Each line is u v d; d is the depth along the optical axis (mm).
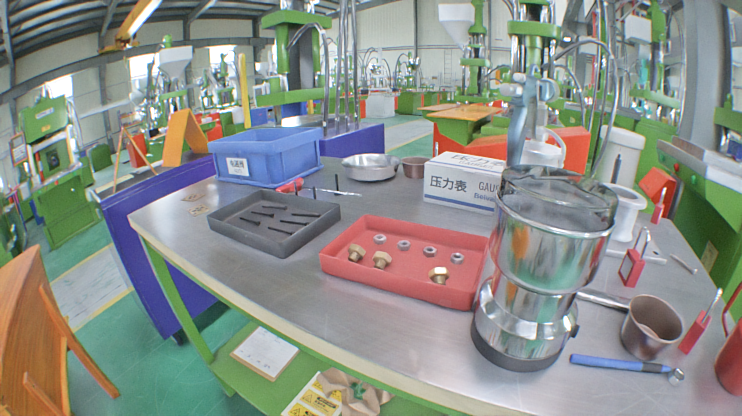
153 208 608
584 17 7595
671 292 299
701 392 152
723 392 134
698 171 812
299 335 306
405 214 538
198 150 1249
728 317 221
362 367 274
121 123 9069
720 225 874
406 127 6805
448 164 546
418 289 325
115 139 9397
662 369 191
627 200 382
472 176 516
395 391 302
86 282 1477
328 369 832
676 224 1419
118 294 1422
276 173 650
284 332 322
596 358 225
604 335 259
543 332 214
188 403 887
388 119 8290
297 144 676
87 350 953
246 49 14858
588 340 257
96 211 885
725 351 156
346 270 359
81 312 1191
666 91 9885
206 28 11816
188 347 1156
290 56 1475
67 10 3379
